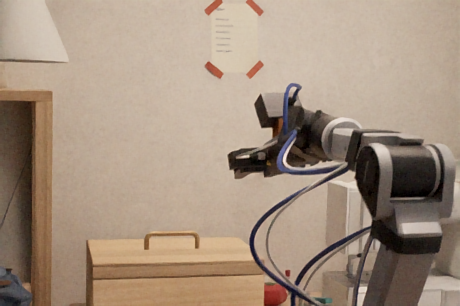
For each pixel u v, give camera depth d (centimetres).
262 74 169.0
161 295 138.7
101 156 161.6
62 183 160.0
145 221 165.2
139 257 140.9
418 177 81.6
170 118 164.6
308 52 171.3
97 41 159.3
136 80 162.1
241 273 141.7
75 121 159.6
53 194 159.7
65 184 160.2
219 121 167.5
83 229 161.9
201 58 165.2
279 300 161.5
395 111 178.1
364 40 174.5
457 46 180.7
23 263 159.4
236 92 167.9
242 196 170.3
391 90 177.3
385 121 177.6
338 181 158.8
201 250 148.2
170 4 162.5
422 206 82.0
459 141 183.0
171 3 162.5
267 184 171.6
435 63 179.6
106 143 161.6
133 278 137.5
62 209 160.5
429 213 82.0
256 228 92.1
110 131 161.6
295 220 174.0
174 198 166.4
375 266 85.3
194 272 139.7
